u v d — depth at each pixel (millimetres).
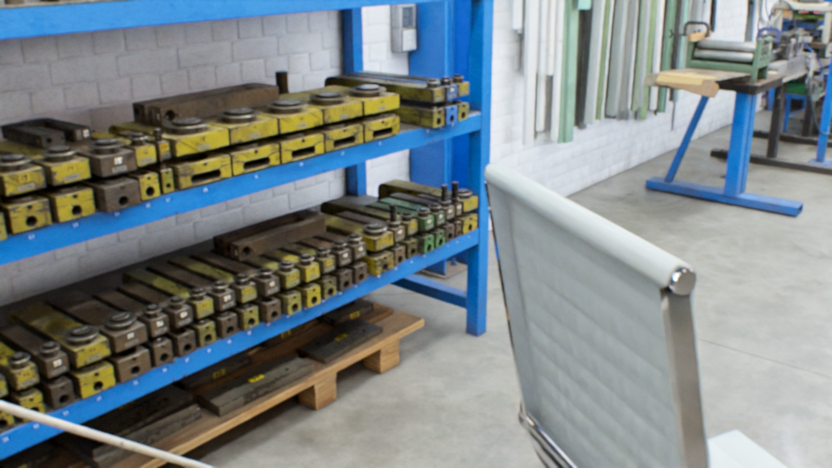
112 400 1945
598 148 5162
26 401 1770
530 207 1048
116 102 2542
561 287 1097
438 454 2435
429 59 3484
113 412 2268
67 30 1671
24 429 1781
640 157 5681
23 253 1698
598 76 4656
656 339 896
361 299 3110
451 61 3620
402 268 2717
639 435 1013
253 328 2253
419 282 3312
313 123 2250
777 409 2651
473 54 2838
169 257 2745
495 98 4150
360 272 2515
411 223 2693
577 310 1076
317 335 2888
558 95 4392
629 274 905
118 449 2175
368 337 2845
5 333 1919
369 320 3004
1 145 1879
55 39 2348
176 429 2311
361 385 2826
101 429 2186
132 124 2092
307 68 3126
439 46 3431
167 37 2630
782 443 2467
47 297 2430
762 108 7617
